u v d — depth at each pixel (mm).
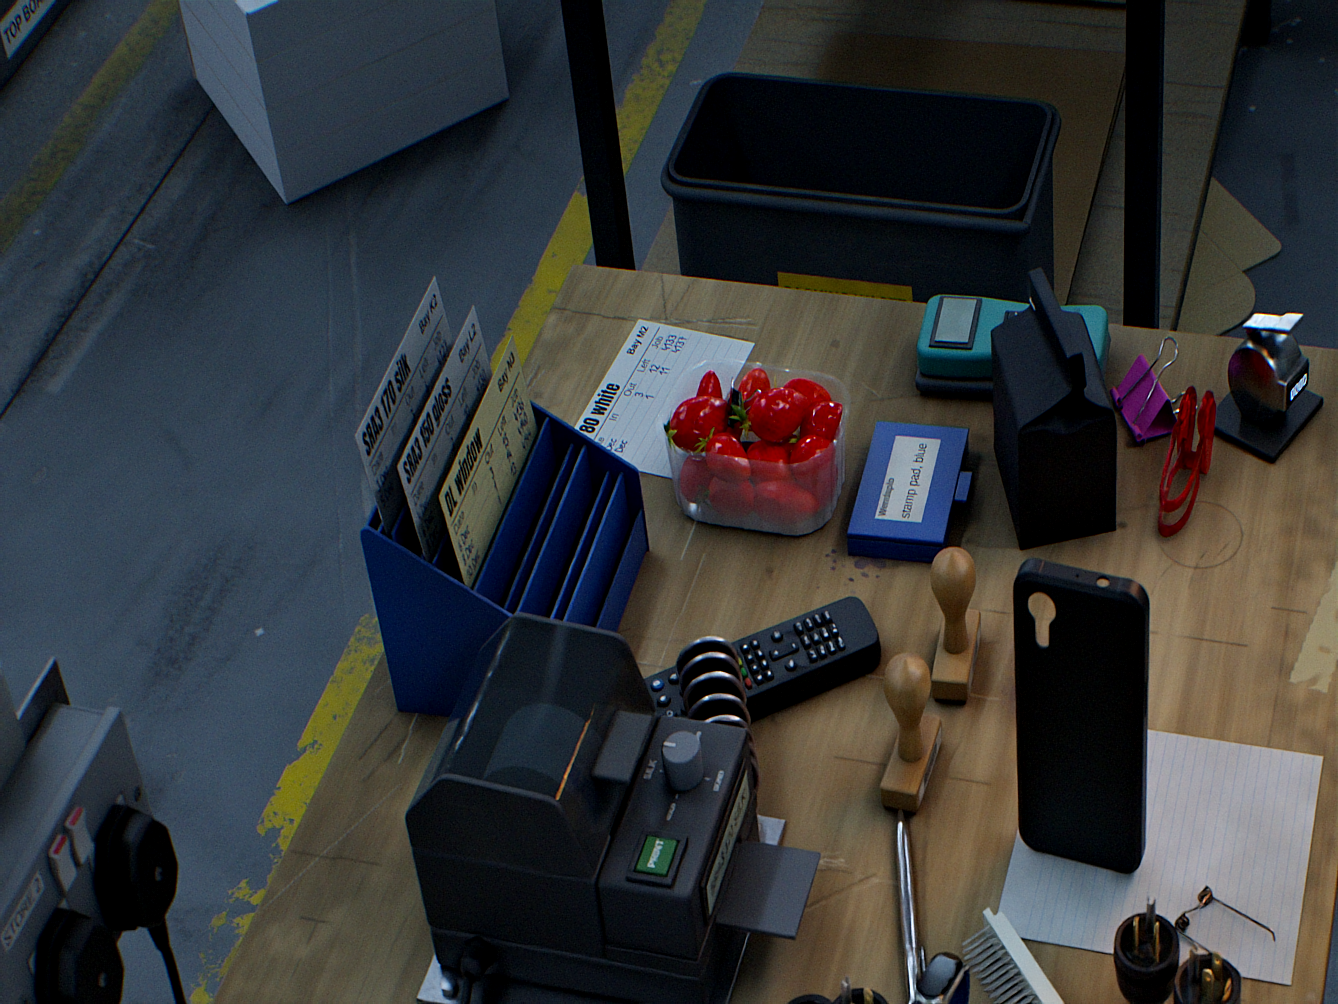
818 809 1508
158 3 4086
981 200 2659
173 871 1296
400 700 1587
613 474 1642
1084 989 1401
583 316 1854
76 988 1215
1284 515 1648
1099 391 1602
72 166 3786
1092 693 1379
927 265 2509
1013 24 3380
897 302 1834
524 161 3696
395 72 3675
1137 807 1416
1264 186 3504
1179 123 3193
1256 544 1631
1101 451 1610
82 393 3408
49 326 3517
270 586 3114
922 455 1690
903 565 1645
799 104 2652
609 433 1760
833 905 1457
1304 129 3589
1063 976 1409
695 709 1498
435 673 1565
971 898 1452
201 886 2789
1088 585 1337
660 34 3898
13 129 3869
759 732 1555
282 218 3648
